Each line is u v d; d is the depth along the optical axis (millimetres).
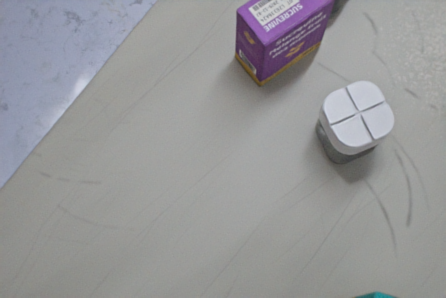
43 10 825
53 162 777
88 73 804
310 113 792
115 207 763
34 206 763
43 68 805
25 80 801
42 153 779
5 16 823
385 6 828
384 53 812
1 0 829
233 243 752
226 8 828
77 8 826
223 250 750
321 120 726
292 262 747
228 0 830
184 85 801
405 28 821
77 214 761
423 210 762
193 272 744
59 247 751
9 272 744
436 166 776
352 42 816
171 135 785
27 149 779
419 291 739
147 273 744
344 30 820
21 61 808
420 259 748
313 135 785
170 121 790
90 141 783
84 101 796
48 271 744
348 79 803
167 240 753
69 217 760
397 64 809
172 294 738
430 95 798
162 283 741
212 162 777
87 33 817
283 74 805
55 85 800
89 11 825
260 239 754
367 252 750
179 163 776
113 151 780
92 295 737
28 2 828
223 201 765
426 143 783
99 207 763
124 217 760
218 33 819
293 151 780
